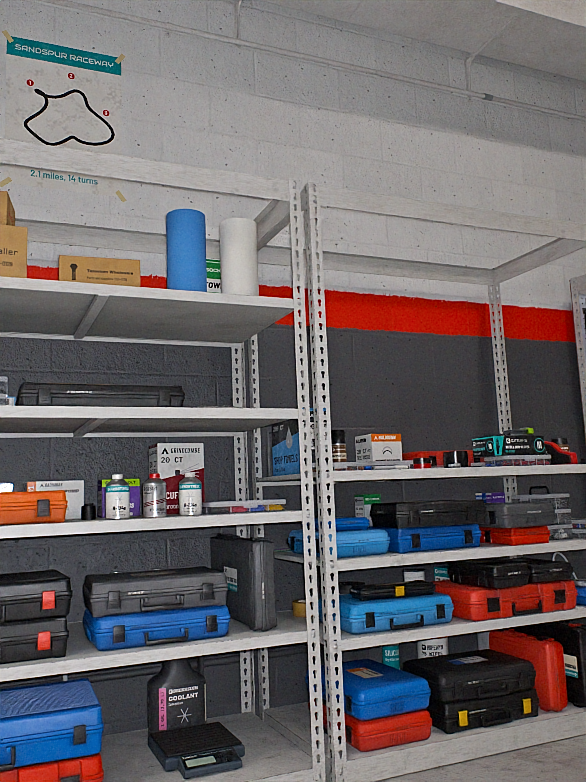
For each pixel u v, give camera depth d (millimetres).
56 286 1955
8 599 1824
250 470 2811
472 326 3348
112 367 2659
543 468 2526
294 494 2869
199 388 2779
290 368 2945
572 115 3784
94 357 2638
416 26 3299
